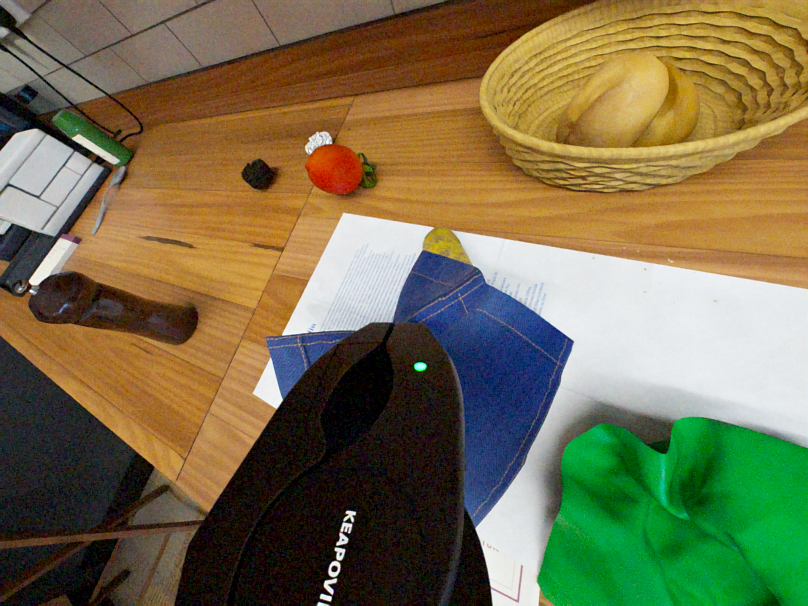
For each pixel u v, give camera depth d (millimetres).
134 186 603
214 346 346
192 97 560
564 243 247
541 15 287
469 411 221
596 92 211
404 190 334
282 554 58
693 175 232
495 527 192
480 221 284
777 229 199
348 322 292
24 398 996
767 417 167
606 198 249
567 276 236
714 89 239
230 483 72
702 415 177
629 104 198
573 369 210
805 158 209
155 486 1382
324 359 114
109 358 409
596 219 245
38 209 592
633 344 203
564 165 225
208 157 535
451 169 321
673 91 209
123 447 1298
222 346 341
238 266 386
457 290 167
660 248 220
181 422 319
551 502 187
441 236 254
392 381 108
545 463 195
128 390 370
